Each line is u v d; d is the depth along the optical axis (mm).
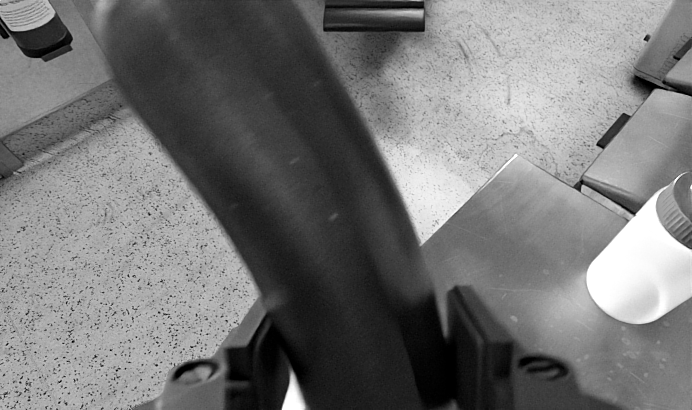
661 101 886
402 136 1691
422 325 107
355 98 1828
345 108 90
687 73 934
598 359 318
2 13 1217
